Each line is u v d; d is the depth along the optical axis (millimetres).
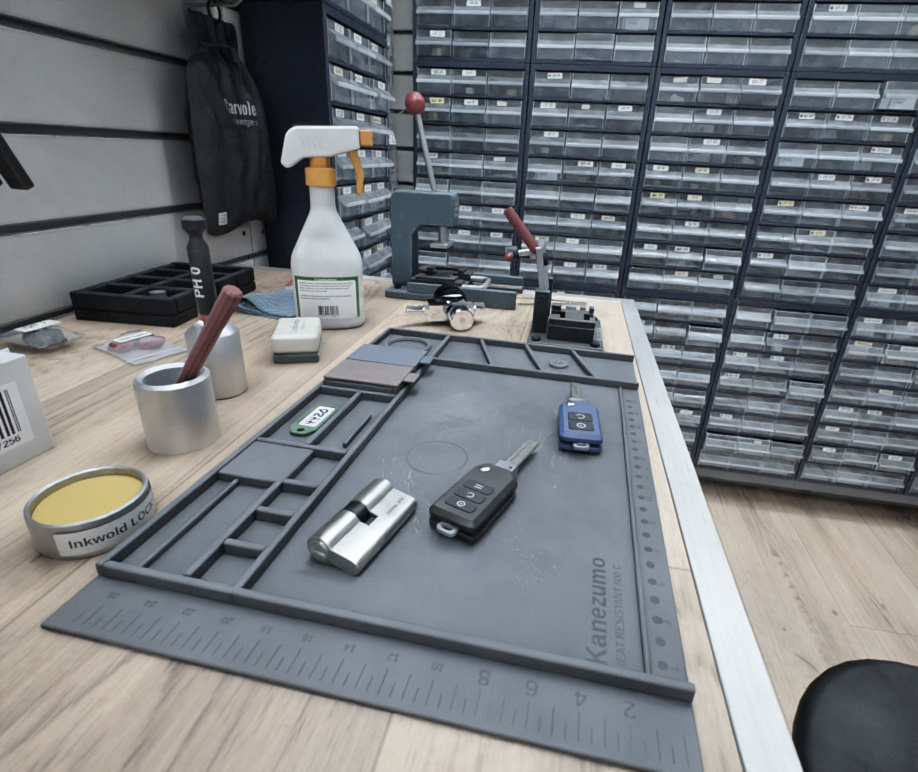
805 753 499
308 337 518
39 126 580
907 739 502
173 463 355
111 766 183
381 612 246
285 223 992
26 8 543
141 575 251
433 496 330
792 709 1072
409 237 765
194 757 187
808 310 1415
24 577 259
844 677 560
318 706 207
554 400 469
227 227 821
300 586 258
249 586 254
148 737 193
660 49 1242
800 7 1171
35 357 508
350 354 506
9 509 304
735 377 1526
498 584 266
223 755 188
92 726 195
